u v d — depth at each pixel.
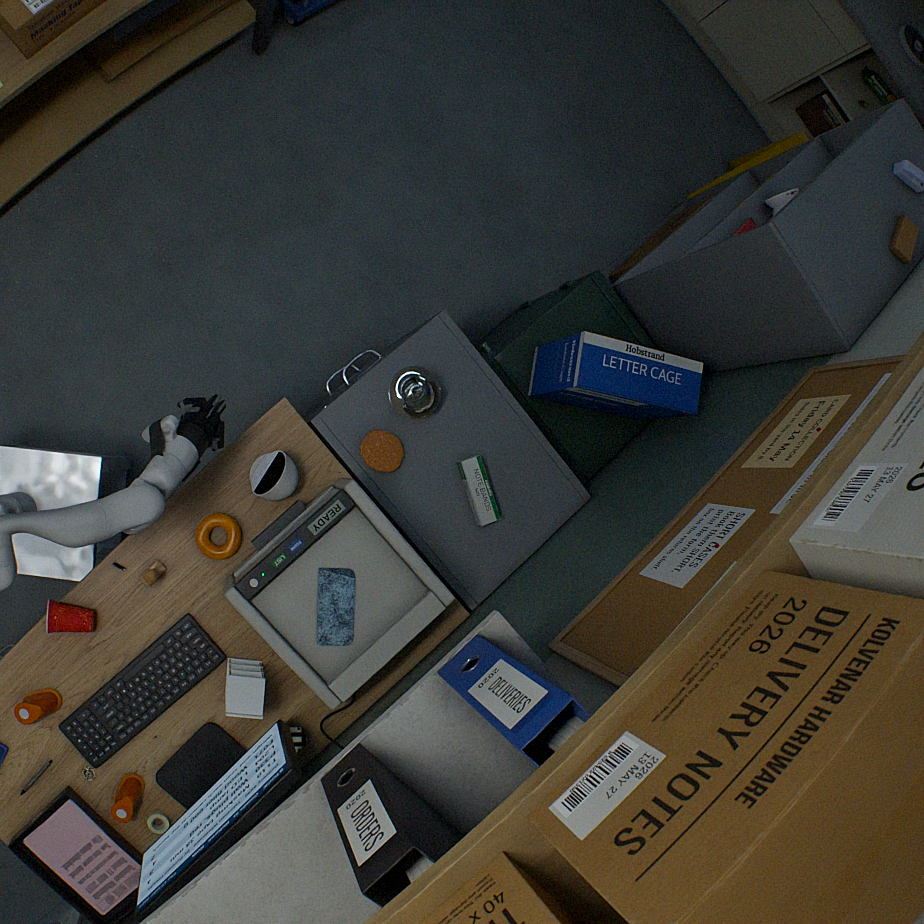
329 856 1.032
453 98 2.648
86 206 2.280
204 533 1.701
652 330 2.265
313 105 2.499
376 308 2.579
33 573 1.674
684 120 2.938
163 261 2.367
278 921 1.008
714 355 2.096
